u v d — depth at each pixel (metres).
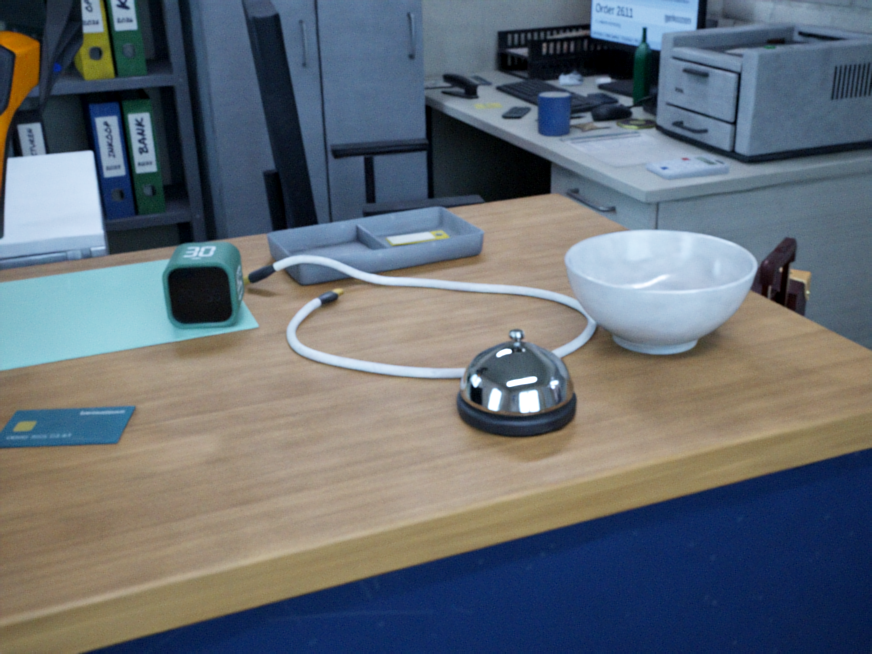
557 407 0.700
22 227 1.109
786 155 2.216
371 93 2.833
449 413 0.733
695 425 0.708
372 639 0.647
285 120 2.049
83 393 0.780
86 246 1.086
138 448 0.699
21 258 1.072
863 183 2.261
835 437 0.721
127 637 0.567
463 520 0.625
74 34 0.847
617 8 3.038
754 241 2.206
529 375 0.694
